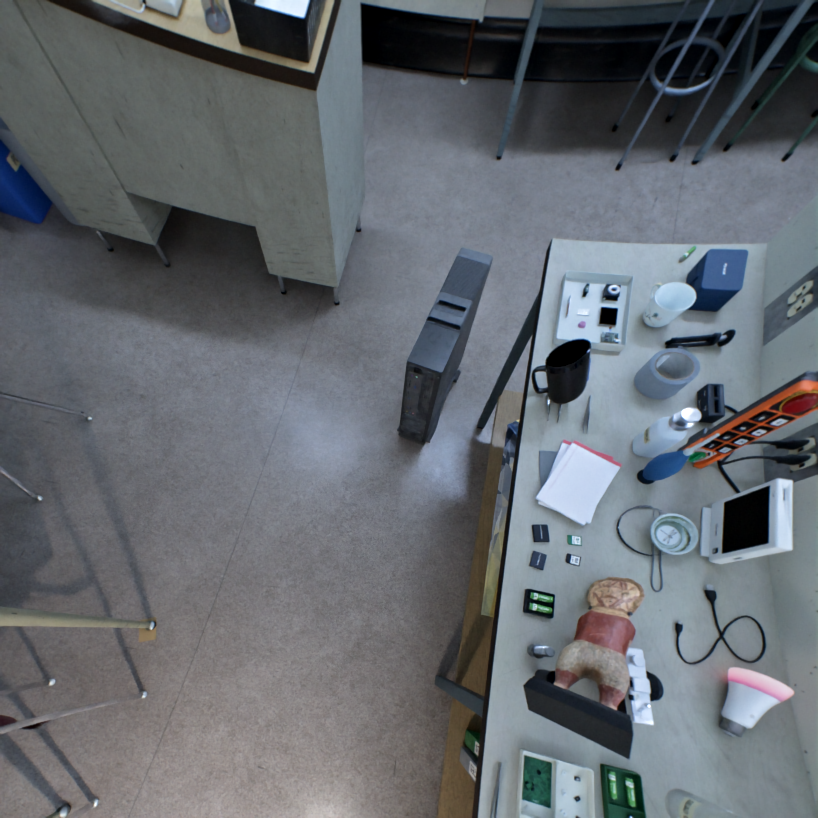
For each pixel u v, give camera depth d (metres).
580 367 0.753
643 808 0.608
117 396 1.793
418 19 2.339
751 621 0.709
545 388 0.860
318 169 1.447
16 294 1.960
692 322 0.924
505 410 1.478
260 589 1.500
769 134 2.212
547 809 0.615
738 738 0.651
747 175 2.146
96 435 1.727
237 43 1.265
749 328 0.913
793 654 0.678
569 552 0.752
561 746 0.644
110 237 2.088
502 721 0.655
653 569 0.737
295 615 1.467
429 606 1.474
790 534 0.638
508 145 2.290
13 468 1.672
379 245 2.093
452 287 1.340
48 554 1.552
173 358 1.864
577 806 0.616
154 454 1.698
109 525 1.590
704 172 2.169
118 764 1.315
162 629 1.454
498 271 2.028
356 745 1.322
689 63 2.324
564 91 2.388
